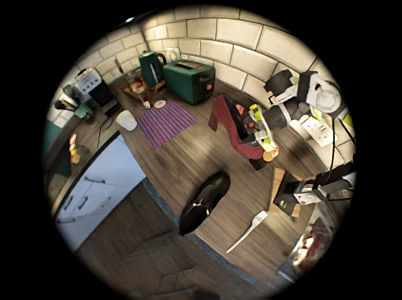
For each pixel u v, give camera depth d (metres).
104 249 0.834
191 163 0.385
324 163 0.253
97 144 0.433
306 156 0.320
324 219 0.256
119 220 1.040
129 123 0.403
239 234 0.287
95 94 0.382
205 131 0.436
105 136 0.449
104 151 0.482
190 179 0.363
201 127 0.444
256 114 0.224
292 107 0.143
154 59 0.373
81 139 0.459
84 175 0.428
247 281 0.701
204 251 0.924
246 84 0.348
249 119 0.265
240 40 0.201
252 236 0.280
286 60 0.161
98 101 0.431
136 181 1.040
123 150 0.615
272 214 0.304
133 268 0.779
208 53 0.330
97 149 0.420
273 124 0.191
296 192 0.250
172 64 0.378
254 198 0.332
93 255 0.746
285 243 0.251
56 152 0.417
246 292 0.619
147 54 0.332
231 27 0.172
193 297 0.597
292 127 0.317
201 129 0.440
